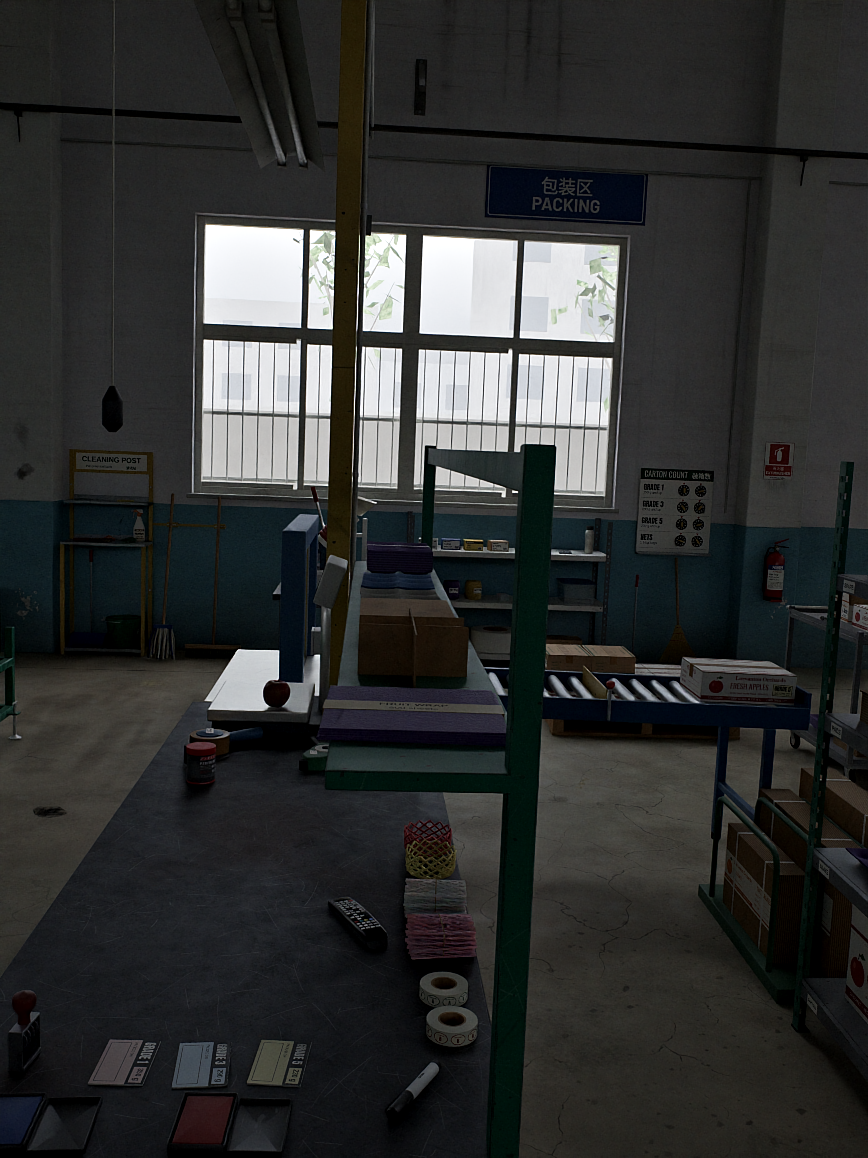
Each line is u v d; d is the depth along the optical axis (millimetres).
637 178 8557
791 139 8326
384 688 1633
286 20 2302
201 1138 1348
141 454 8606
